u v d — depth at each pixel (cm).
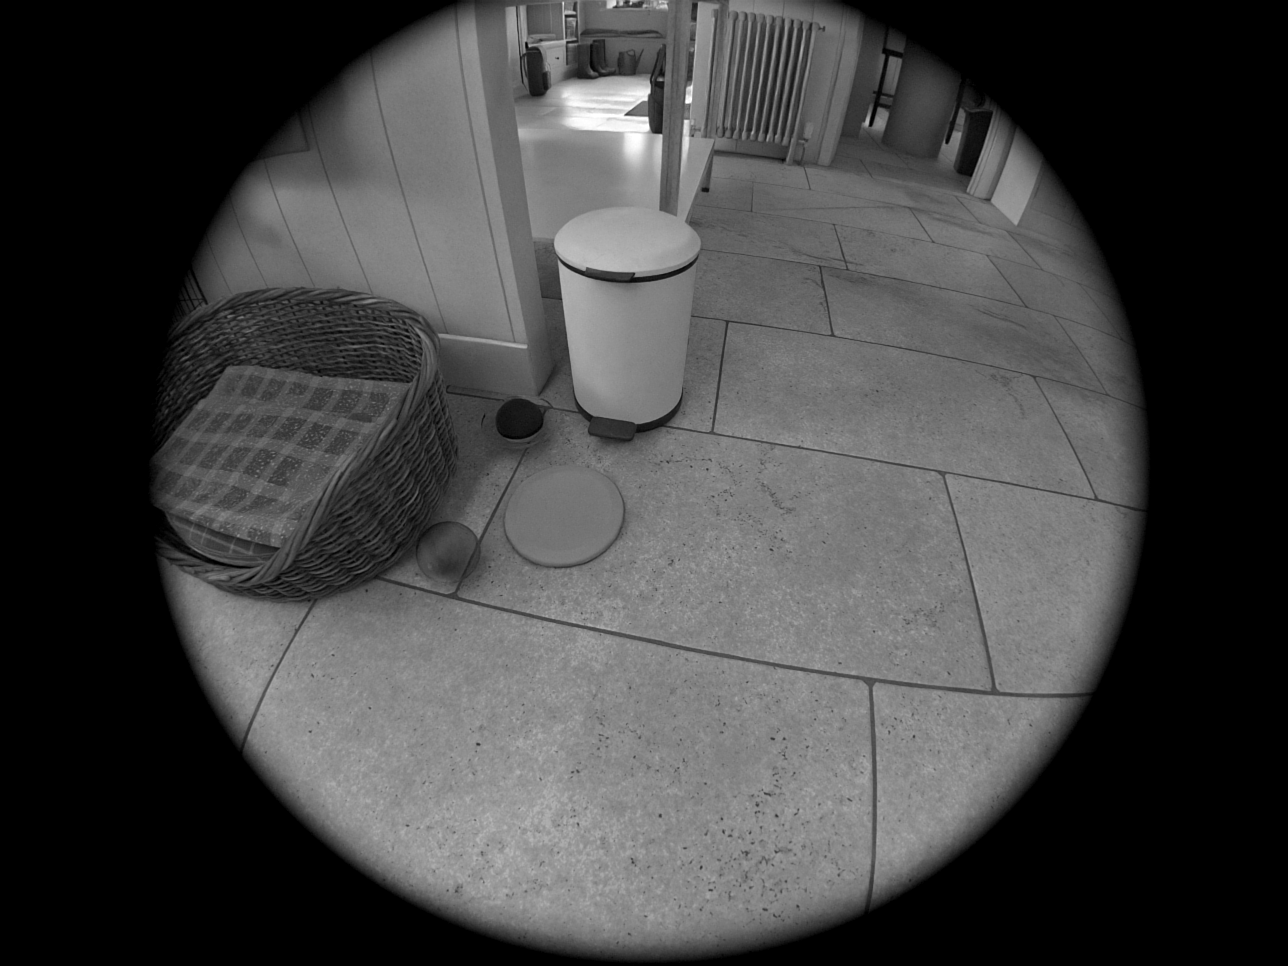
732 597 69.5
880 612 68.2
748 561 73.7
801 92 206.2
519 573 71.0
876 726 57.1
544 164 143.0
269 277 85.8
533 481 80.7
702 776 53.2
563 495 78.6
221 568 55.4
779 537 76.9
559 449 88.7
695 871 46.2
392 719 55.7
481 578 70.1
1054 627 65.7
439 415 71.8
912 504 82.4
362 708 56.2
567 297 74.1
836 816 49.9
